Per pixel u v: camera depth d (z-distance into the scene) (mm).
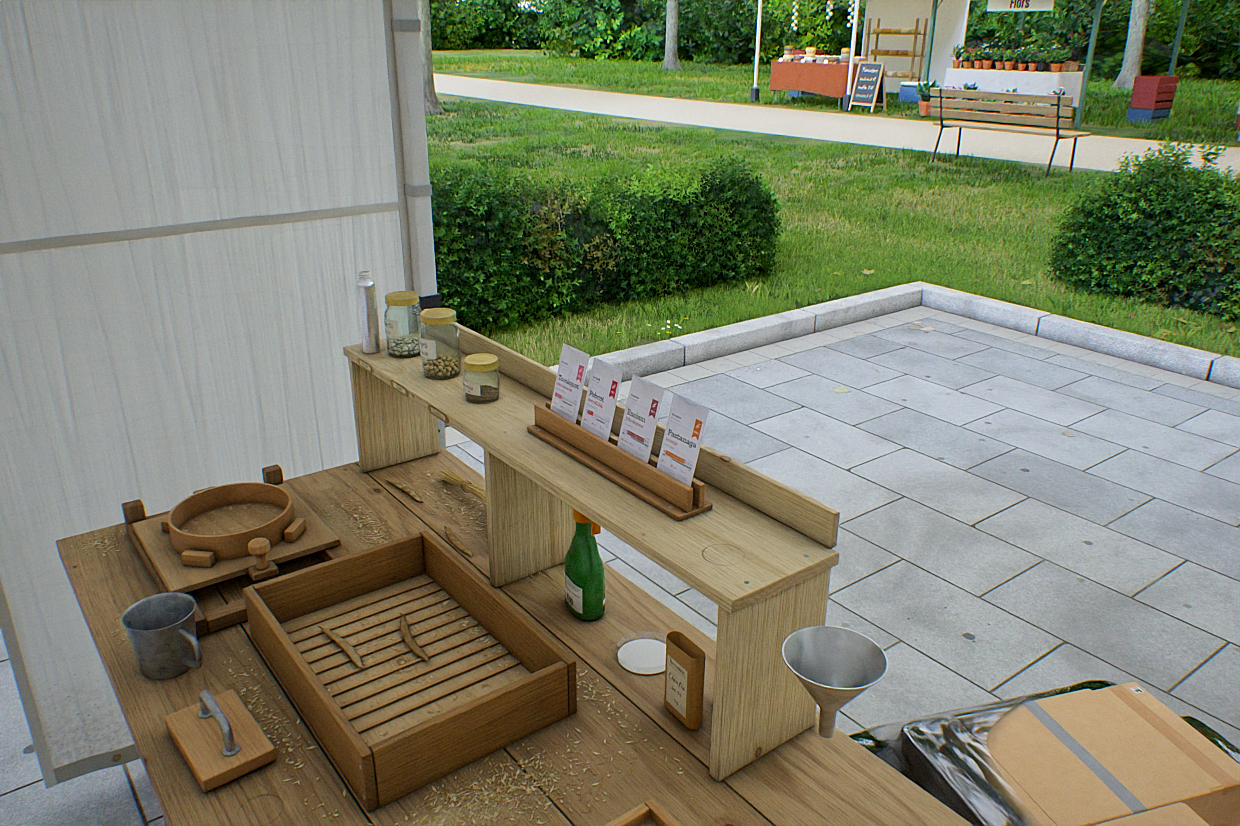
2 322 1892
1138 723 1660
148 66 1911
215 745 1188
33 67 1799
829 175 10888
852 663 1062
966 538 3464
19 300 1900
